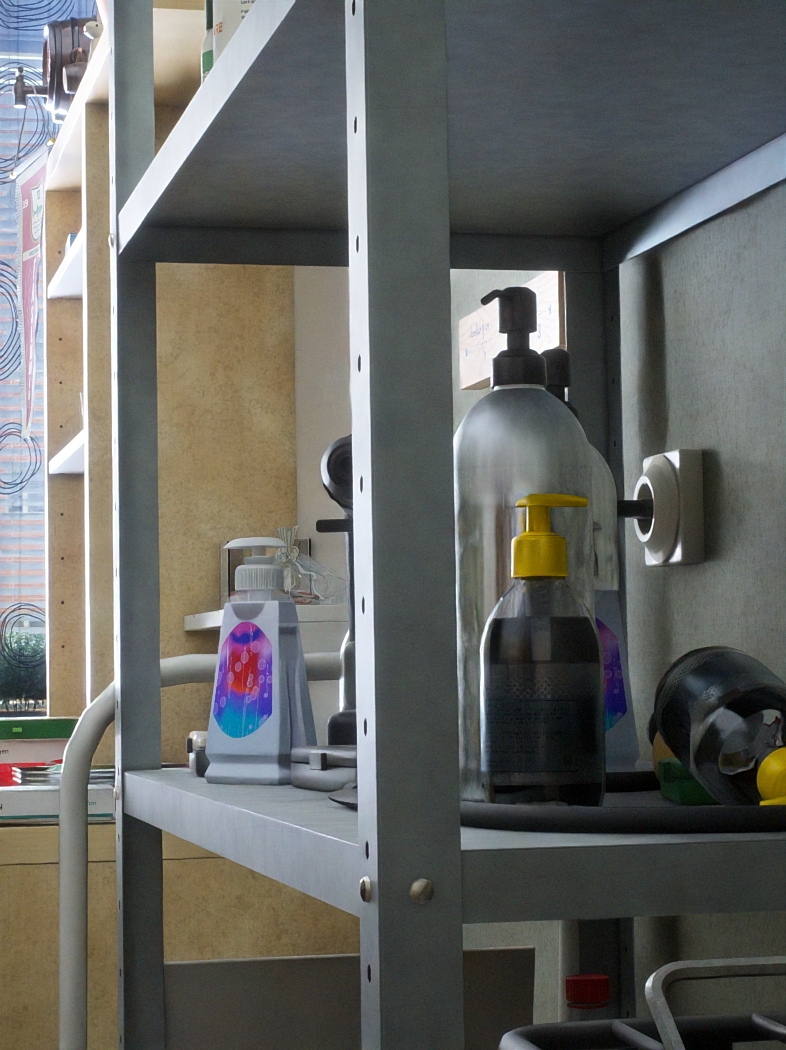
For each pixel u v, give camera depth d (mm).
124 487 1867
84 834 1861
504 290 1368
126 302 1877
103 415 3009
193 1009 1861
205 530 3029
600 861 1002
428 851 984
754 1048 1698
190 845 2553
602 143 1616
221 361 3047
